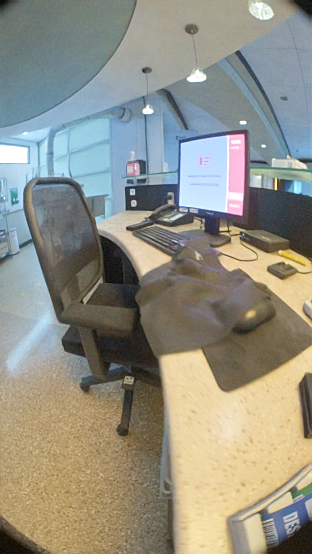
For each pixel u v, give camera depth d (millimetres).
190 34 814
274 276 407
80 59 1080
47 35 551
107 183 3870
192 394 171
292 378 152
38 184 578
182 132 4947
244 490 66
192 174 734
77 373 1032
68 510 284
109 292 959
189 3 432
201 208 728
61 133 3855
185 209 804
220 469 92
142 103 2933
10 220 3593
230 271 433
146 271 467
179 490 83
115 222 1186
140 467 546
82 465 519
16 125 1941
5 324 1370
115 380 924
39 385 889
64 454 546
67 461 517
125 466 547
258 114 2826
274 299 308
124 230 934
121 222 1171
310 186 5776
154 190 1595
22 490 269
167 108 3460
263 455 89
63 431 661
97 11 488
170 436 135
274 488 53
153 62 1321
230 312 247
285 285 360
